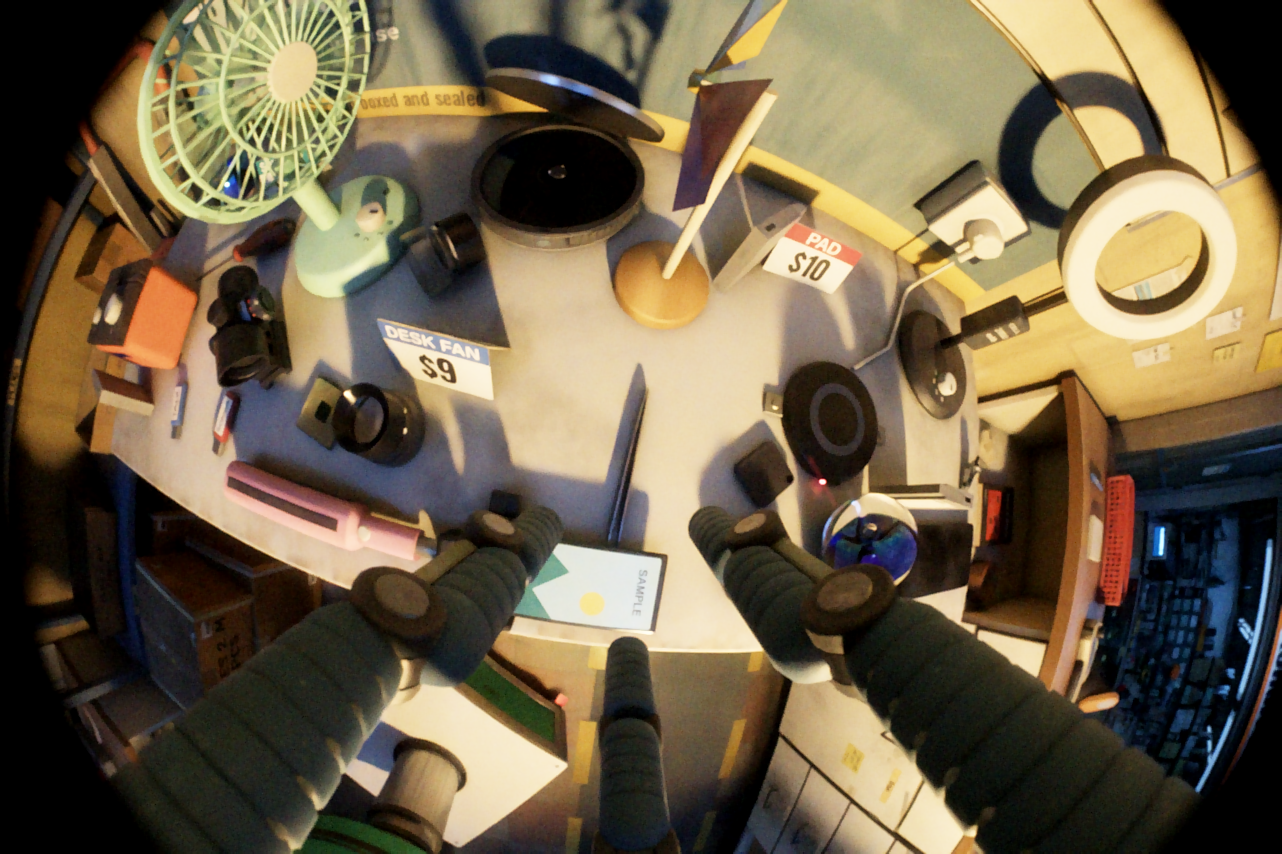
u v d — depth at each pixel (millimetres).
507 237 231
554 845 821
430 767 502
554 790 881
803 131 237
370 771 498
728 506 256
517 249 242
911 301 345
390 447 177
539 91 159
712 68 94
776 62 177
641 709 90
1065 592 361
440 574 57
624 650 116
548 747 669
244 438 167
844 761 704
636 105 241
